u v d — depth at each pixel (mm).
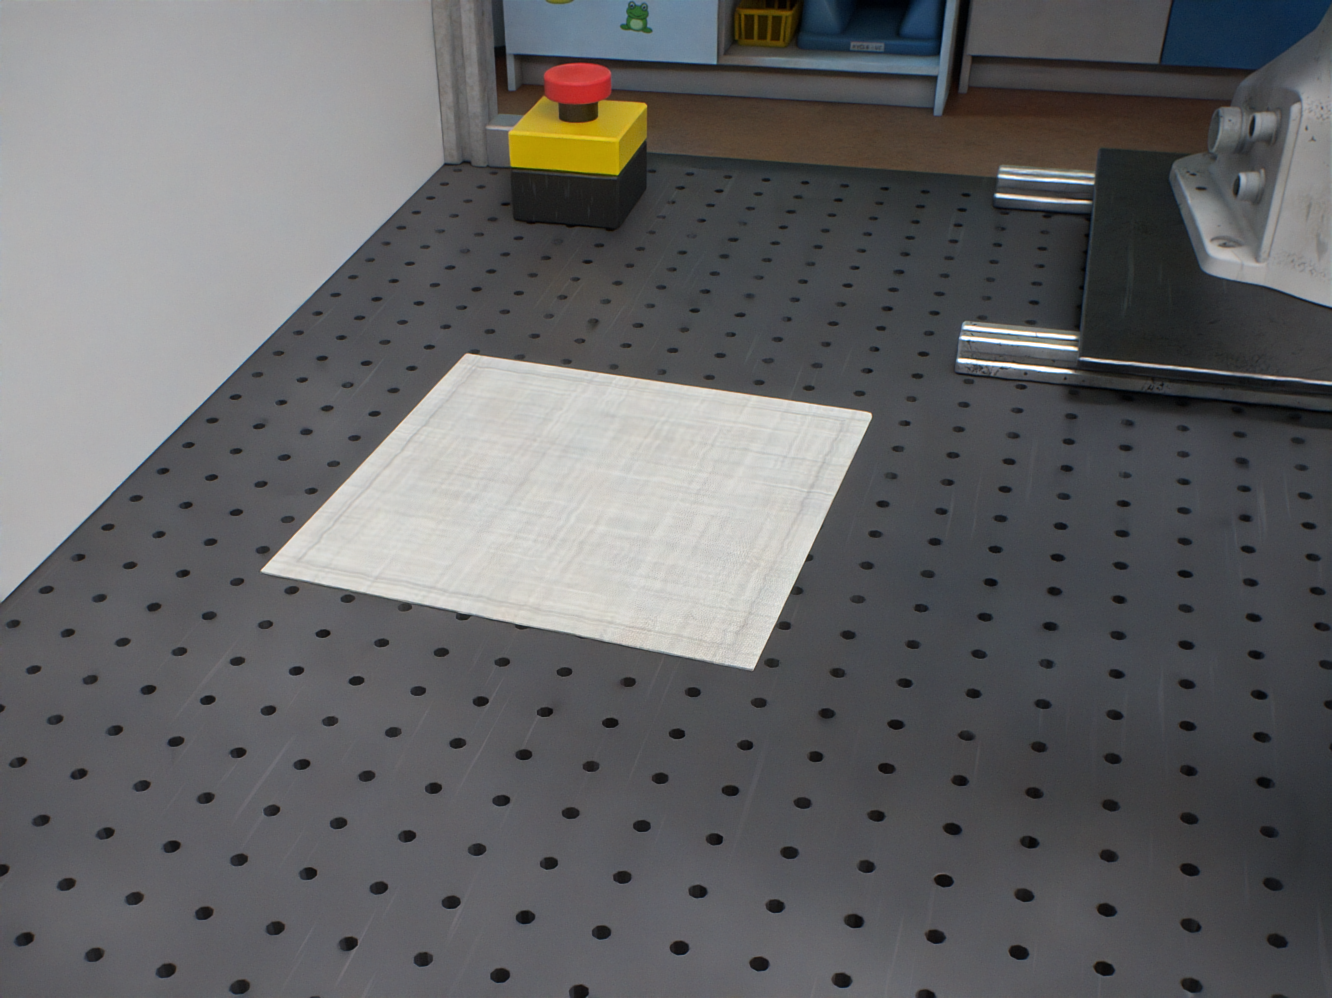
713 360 781
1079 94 3281
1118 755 536
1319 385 690
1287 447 697
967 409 733
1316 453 692
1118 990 454
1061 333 748
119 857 510
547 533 656
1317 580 614
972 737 549
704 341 798
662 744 547
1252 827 506
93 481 679
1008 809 516
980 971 461
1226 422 716
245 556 651
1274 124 758
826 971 463
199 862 507
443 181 990
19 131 591
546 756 544
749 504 669
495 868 501
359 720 563
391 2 895
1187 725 550
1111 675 576
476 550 647
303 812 525
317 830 518
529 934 478
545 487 685
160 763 547
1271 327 733
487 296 850
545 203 921
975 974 460
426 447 717
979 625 598
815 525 654
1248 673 569
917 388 751
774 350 788
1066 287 837
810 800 523
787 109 3261
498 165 1004
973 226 907
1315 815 509
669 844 508
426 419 738
